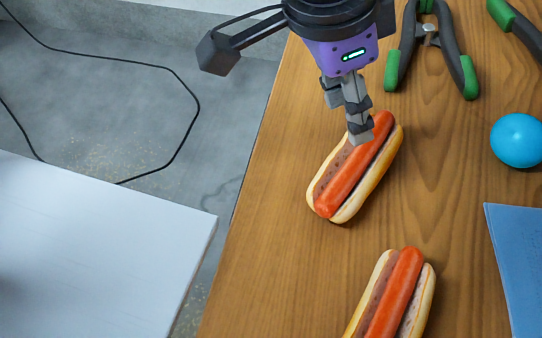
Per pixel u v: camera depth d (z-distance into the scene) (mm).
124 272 551
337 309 538
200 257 558
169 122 1872
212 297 553
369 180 595
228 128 1840
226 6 1945
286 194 624
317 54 490
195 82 1983
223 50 477
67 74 2048
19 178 632
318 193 591
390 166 639
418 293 517
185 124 1862
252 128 1834
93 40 2160
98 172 1758
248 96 1925
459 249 570
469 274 552
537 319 511
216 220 583
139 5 2041
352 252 575
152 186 1712
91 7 2108
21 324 524
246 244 588
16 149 1837
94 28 2167
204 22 2009
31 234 585
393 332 491
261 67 2011
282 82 733
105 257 563
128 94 1965
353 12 457
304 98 713
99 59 2089
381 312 500
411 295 524
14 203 611
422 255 532
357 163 603
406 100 701
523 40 745
